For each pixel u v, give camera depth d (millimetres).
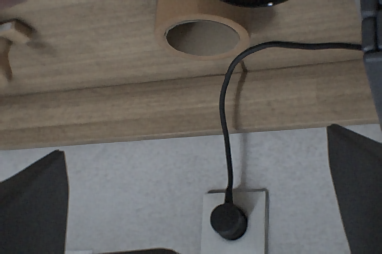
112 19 716
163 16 623
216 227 738
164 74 847
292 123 777
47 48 794
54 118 906
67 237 854
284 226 756
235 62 769
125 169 859
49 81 890
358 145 145
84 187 872
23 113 929
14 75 877
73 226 857
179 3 613
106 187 860
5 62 725
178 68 827
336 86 774
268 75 811
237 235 754
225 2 550
